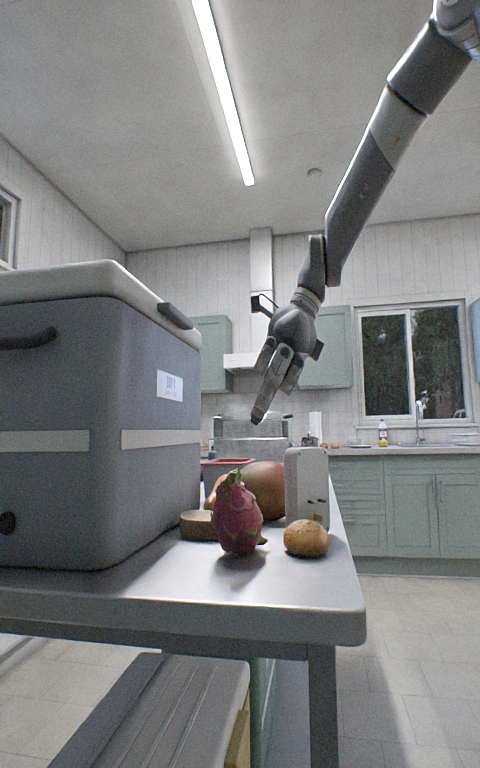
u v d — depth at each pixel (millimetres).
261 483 743
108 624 424
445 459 3285
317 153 3108
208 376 4014
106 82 2430
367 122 2800
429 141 2995
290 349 684
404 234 4135
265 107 2653
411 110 557
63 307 549
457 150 3097
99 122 2743
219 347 4020
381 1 1999
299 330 685
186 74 2392
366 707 1737
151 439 639
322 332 3850
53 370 540
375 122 594
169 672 905
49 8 1990
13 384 550
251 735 1049
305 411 4104
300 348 690
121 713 771
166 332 727
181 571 499
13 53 2220
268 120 2766
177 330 789
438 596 2876
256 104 2627
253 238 4227
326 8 2030
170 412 734
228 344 4145
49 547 511
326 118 2758
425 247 4079
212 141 2955
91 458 515
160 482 677
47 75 2367
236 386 4280
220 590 437
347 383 3742
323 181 3461
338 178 3423
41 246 3242
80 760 657
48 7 1985
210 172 3308
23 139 2876
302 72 2397
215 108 2652
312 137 2936
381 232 4182
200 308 4463
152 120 2740
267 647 428
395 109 564
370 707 1736
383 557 3338
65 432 523
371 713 1698
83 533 505
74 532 507
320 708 406
